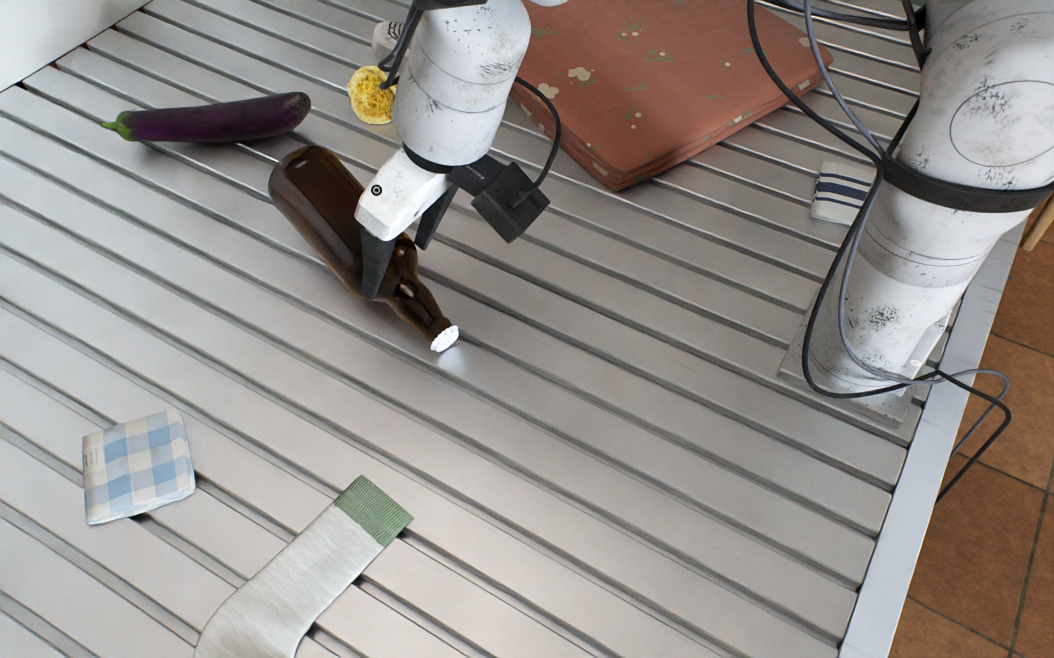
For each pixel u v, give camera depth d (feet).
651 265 2.649
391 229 1.939
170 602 2.008
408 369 2.413
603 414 2.311
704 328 2.491
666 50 3.117
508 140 3.031
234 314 2.550
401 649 1.932
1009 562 4.824
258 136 2.973
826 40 3.370
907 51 3.313
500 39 1.595
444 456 2.237
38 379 2.442
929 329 2.057
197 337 2.495
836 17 1.695
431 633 1.955
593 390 2.360
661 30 3.197
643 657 1.914
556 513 2.131
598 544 2.079
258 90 3.269
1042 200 1.689
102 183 2.908
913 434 2.267
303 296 2.588
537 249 2.699
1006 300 5.993
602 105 2.931
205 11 3.549
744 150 2.992
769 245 2.694
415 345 2.466
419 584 2.024
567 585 2.017
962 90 1.533
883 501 2.143
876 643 1.938
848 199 2.776
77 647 1.991
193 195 2.869
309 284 2.618
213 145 3.027
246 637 1.946
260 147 3.019
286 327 2.514
